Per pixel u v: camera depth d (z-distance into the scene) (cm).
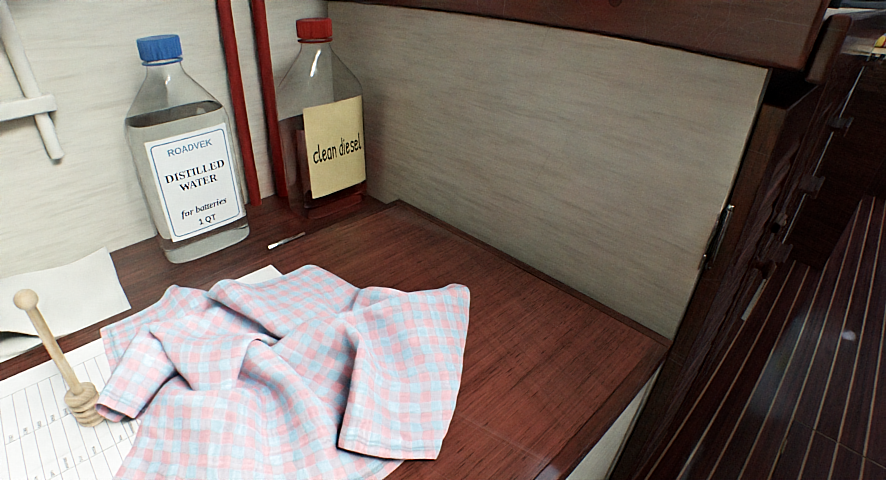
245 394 29.5
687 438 102.0
